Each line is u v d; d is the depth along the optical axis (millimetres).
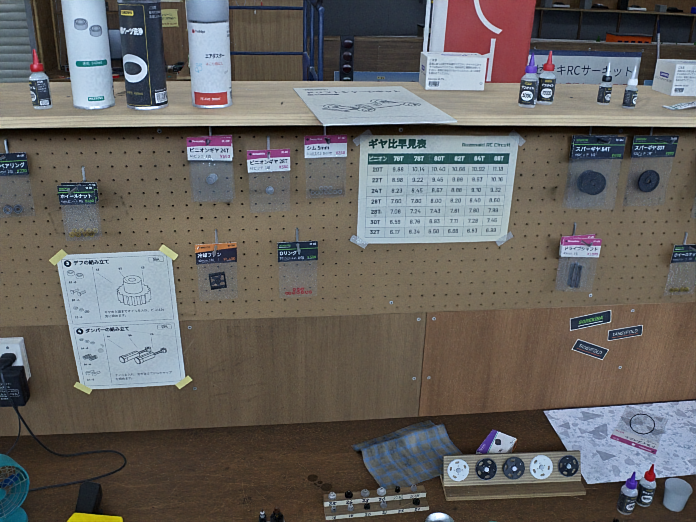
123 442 1389
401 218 1297
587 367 1500
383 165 1251
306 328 1373
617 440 1429
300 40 6210
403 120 1035
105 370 1355
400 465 1348
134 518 1201
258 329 1361
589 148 1242
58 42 5959
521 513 1237
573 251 1327
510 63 2993
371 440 1416
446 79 1297
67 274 1263
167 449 1374
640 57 6624
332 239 1301
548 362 1482
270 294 1333
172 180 1217
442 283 1369
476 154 1264
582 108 1182
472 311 1404
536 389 1508
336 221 1287
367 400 1464
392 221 1297
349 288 1348
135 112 1058
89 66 1047
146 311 1313
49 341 1317
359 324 1384
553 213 1335
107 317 1308
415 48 6364
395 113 1080
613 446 1413
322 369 1418
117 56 5955
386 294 1364
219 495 1261
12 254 1236
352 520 1214
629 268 1408
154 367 1366
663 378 1541
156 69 1062
